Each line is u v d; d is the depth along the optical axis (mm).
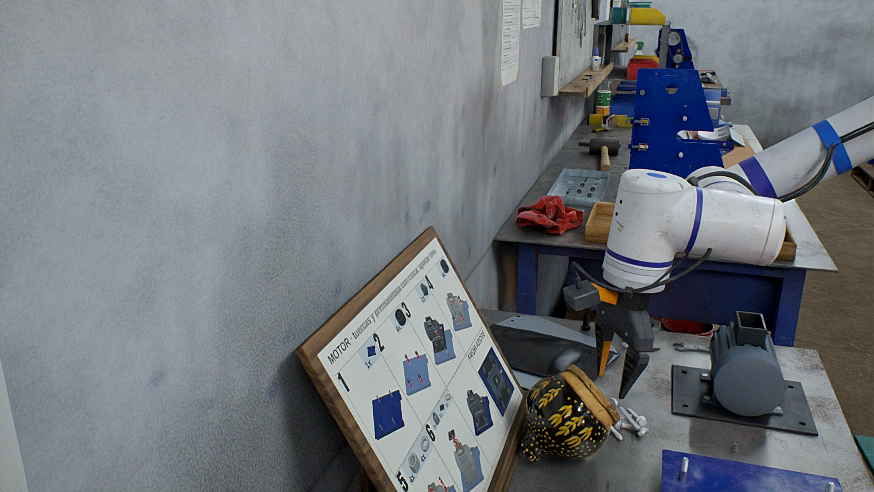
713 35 6885
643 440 1110
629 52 7156
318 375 749
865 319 3396
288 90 738
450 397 969
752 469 999
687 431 1133
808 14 6598
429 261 1085
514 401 1143
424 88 1157
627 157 2645
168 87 558
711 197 1031
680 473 972
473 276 1614
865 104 1084
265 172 709
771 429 1139
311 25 772
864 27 6498
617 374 1307
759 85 6897
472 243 1575
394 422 831
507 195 1903
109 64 497
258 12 670
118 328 530
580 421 998
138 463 566
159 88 548
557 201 1838
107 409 527
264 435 758
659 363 1347
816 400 1222
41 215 453
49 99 451
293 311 794
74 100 470
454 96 1329
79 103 474
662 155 1992
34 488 469
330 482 940
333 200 867
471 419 995
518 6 1804
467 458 941
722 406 1189
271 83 704
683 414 1175
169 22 552
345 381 783
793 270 1607
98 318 510
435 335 1005
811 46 6668
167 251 576
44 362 467
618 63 5863
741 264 1639
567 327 1496
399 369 887
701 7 6843
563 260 3340
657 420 1163
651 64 3498
